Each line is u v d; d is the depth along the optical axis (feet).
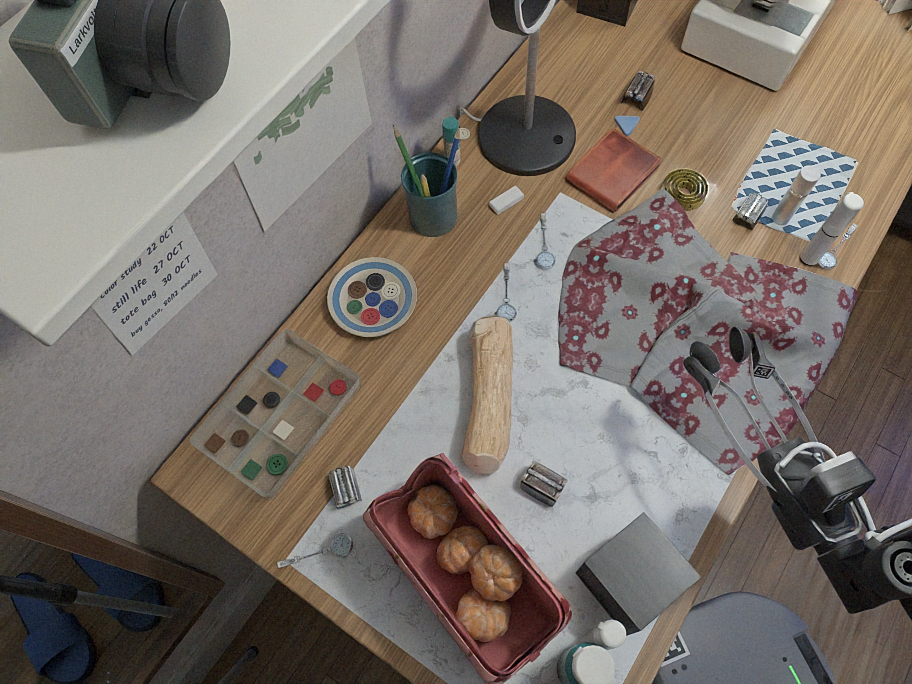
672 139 3.709
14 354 2.183
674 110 3.787
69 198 1.440
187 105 1.531
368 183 3.492
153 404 2.921
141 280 2.482
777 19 3.668
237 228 2.797
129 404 2.787
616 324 3.274
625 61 3.938
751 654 4.465
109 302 2.407
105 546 2.981
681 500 2.946
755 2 3.675
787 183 3.571
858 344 5.868
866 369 5.777
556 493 2.871
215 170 1.509
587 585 2.801
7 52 1.610
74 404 2.522
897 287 6.071
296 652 5.036
